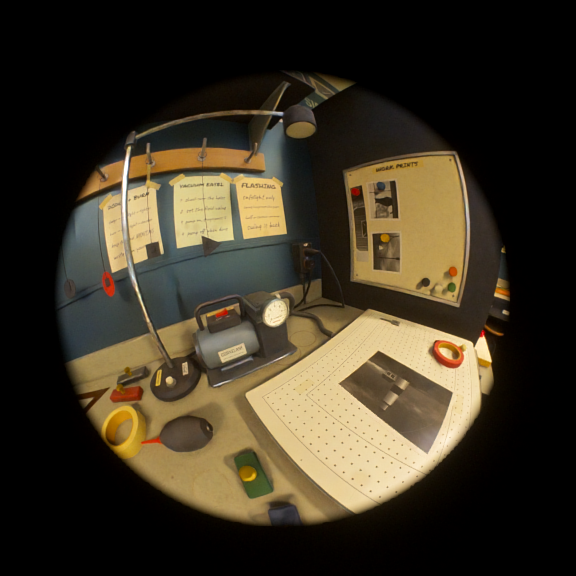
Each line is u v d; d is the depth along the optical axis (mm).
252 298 291
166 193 237
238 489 72
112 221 170
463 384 91
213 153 250
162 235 266
